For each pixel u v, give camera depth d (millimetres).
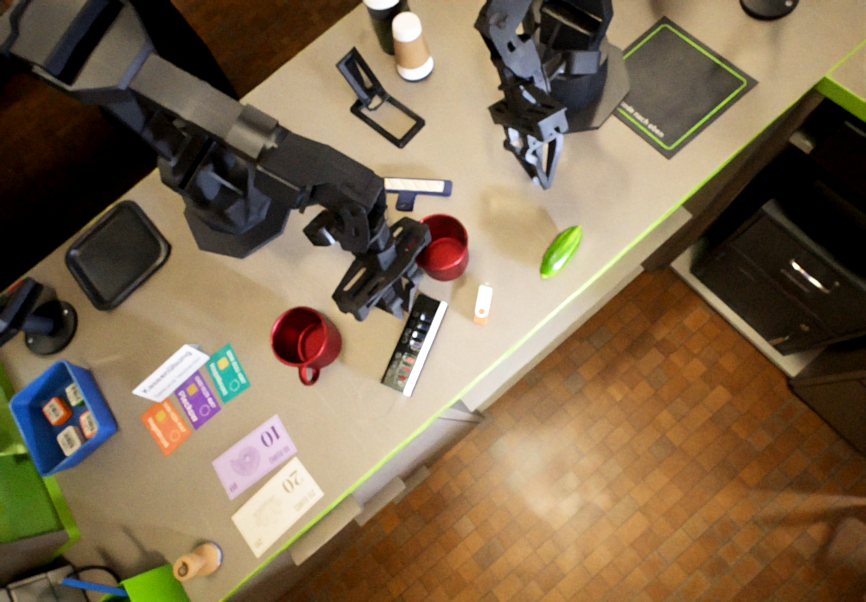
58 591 694
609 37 833
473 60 865
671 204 738
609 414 1571
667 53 804
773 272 1257
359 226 497
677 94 781
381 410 727
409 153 836
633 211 745
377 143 852
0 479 717
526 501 1543
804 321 1291
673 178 748
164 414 781
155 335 823
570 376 1622
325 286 795
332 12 2212
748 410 1508
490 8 520
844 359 1294
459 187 803
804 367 1473
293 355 748
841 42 762
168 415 780
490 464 1590
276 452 734
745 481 1459
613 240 738
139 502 750
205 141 714
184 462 755
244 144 460
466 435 1593
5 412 808
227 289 824
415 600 1519
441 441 1122
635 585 1434
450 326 744
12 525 685
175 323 823
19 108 2375
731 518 1439
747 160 953
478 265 762
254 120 464
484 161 808
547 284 737
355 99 884
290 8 2261
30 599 657
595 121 782
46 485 762
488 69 855
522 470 1569
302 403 750
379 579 1552
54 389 817
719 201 1158
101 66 430
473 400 1164
